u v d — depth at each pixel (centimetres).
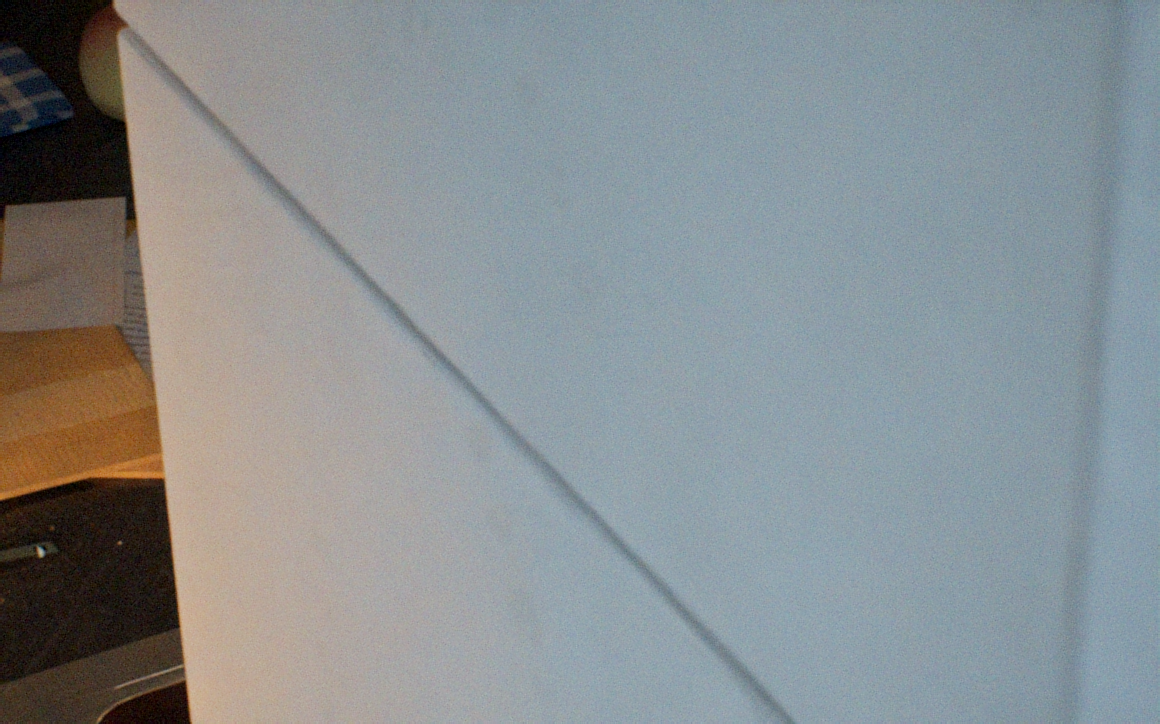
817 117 52.0
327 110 72.5
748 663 60.1
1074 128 45.3
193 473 90.2
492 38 63.0
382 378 74.0
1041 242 46.9
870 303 52.0
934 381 50.8
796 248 53.8
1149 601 20.8
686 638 62.4
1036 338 47.7
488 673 72.9
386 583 77.7
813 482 55.6
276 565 85.4
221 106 79.2
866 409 53.1
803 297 54.1
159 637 162.2
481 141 64.9
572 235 62.1
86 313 188.3
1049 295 47.1
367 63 69.5
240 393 84.2
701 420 59.0
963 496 51.0
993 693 51.8
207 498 89.6
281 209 77.3
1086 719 21.9
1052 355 47.5
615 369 61.9
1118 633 21.3
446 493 72.2
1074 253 46.2
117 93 207.0
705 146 55.9
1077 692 22.0
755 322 56.0
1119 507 20.8
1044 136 46.1
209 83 79.6
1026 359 48.1
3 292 190.6
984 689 52.1
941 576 52.4
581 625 67.1
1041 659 50.2
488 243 66.0
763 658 59.4
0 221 198.8
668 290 58.8
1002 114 46.9
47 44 220.7
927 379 51.0
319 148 73.7
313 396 78.9
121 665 160.3
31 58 218.9
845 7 50.2
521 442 68.1
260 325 81.1
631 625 64.6
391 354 73.0
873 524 54.0
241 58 76.9
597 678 67.1
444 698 76.1
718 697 61.7
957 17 47.3
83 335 186.2
